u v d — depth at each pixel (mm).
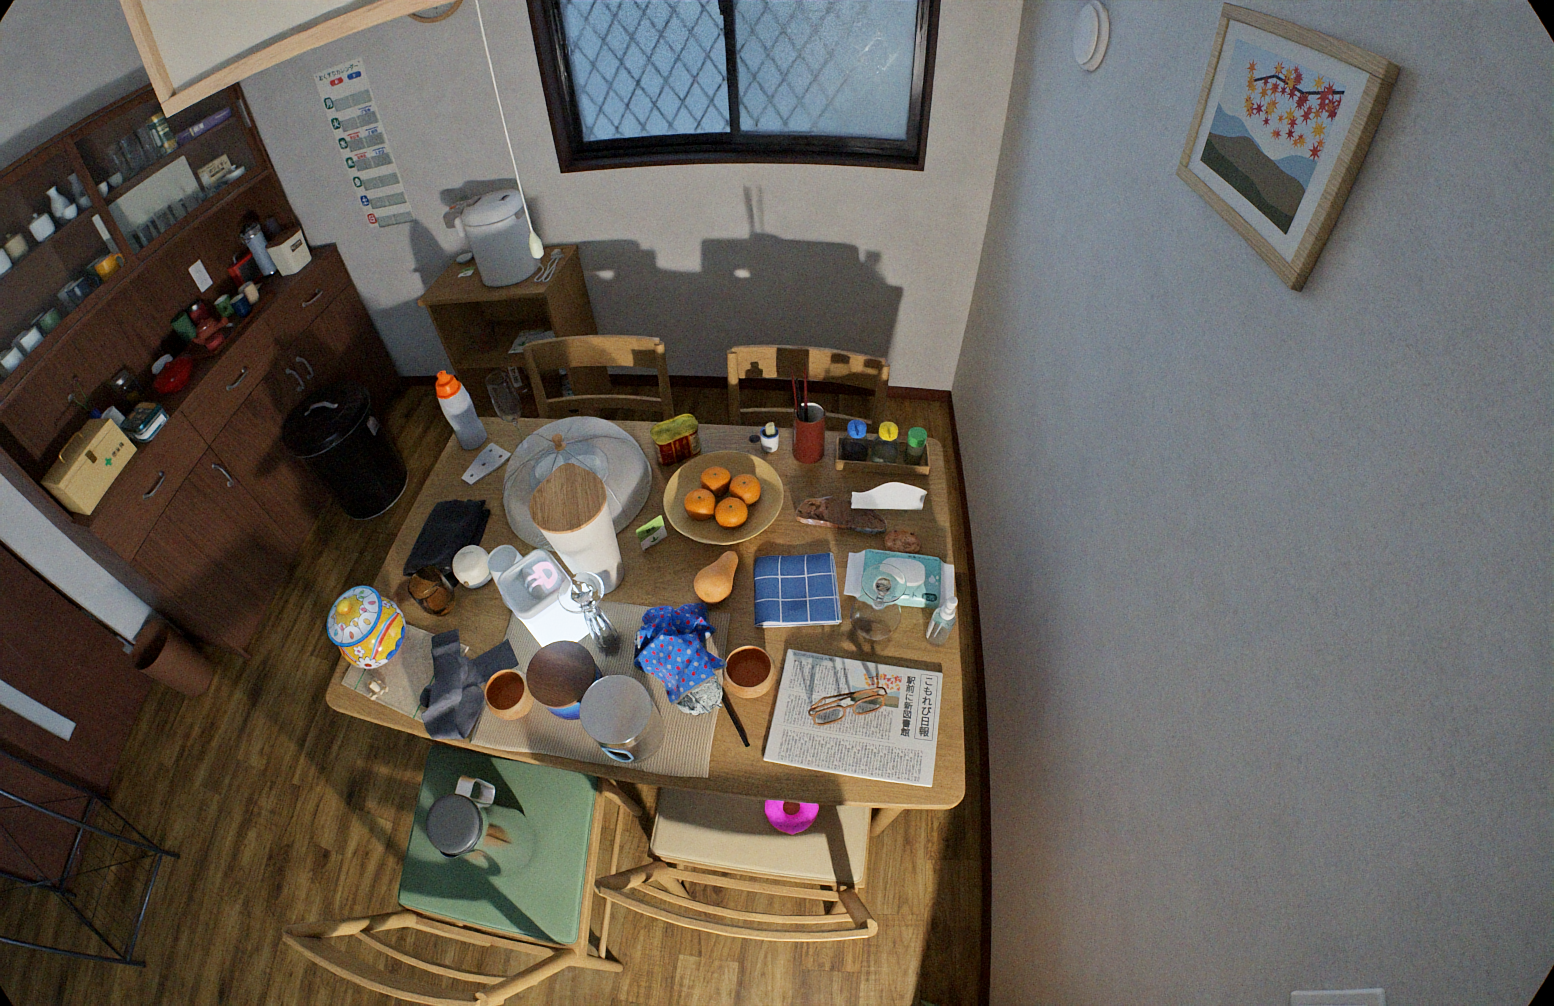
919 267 1969
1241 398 577
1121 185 852
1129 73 756
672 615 964
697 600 1078
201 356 1502
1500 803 189
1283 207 449
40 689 1067
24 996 657
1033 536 1330
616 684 852
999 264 1664
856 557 1103
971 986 1131
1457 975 167
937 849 1370
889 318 2155
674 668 925
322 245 2007
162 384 1325
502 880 963
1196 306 666
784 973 1185
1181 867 567
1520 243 190
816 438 1223
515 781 1099
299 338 1863
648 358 1503
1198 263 650
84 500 1041
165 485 1314
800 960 1205
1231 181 534
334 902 1214
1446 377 280
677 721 932
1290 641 466
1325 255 410
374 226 1946
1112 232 908
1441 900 210
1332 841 344
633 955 1211
